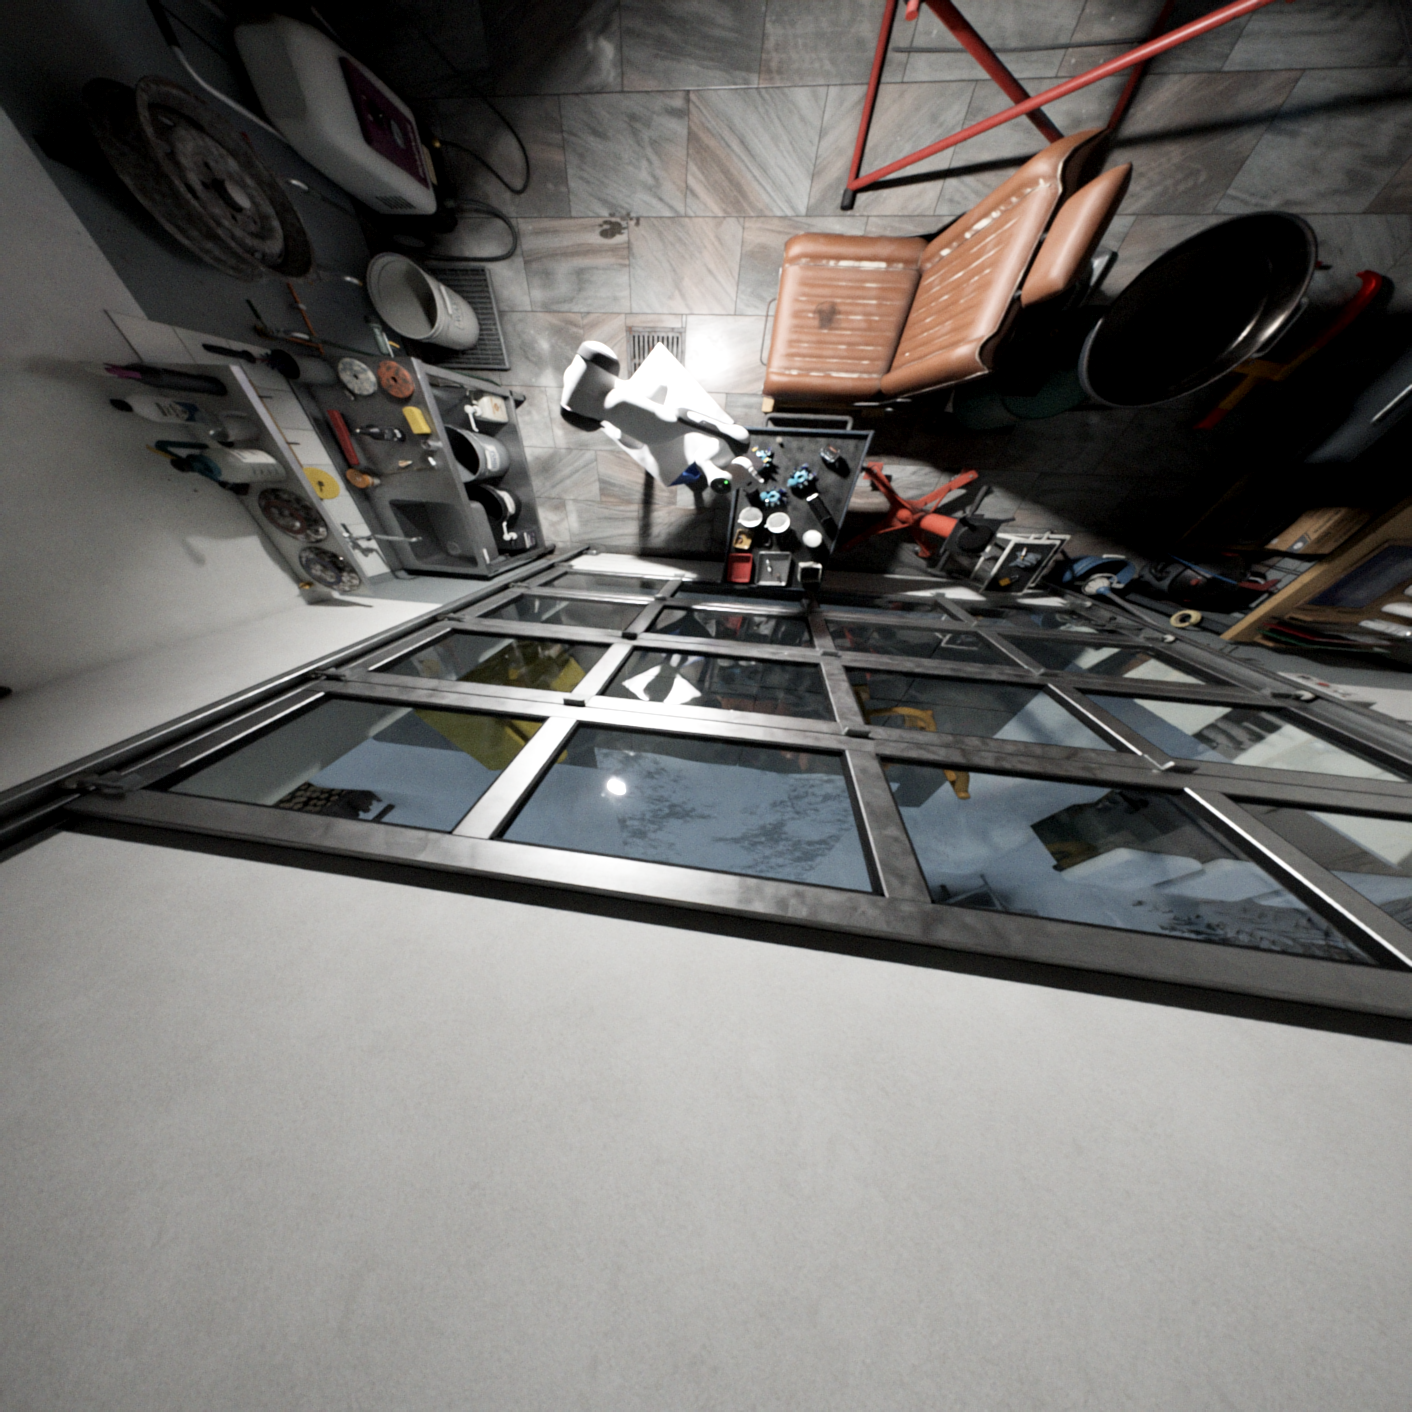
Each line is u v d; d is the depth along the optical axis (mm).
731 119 1423
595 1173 381
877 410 1781
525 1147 394
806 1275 338
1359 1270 353
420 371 1473
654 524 2548
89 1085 418
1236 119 1293
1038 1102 439
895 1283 337
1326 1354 318
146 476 1190
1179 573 2106
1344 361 1641
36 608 1045
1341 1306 337
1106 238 1499
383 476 1765
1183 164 1365
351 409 1583
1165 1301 335
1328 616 1614
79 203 1001
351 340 1680
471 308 1867
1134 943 559
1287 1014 525
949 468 2105
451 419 2127
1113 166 1386
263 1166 376
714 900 586
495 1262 337
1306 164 1334
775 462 1537
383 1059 446
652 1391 293
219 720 907
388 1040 460
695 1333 313
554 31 1346
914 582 2393
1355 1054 490
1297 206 1394
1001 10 1218
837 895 601
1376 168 1322
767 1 1258
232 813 683
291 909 585
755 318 1789
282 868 641
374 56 1429
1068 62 1263
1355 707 1124
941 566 1643
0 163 896
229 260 1156
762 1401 292
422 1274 330
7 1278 321
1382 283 1487
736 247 1643
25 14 894
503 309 1885
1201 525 2002
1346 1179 400
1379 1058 488
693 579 2215
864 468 2106
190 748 820
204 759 804
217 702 892
